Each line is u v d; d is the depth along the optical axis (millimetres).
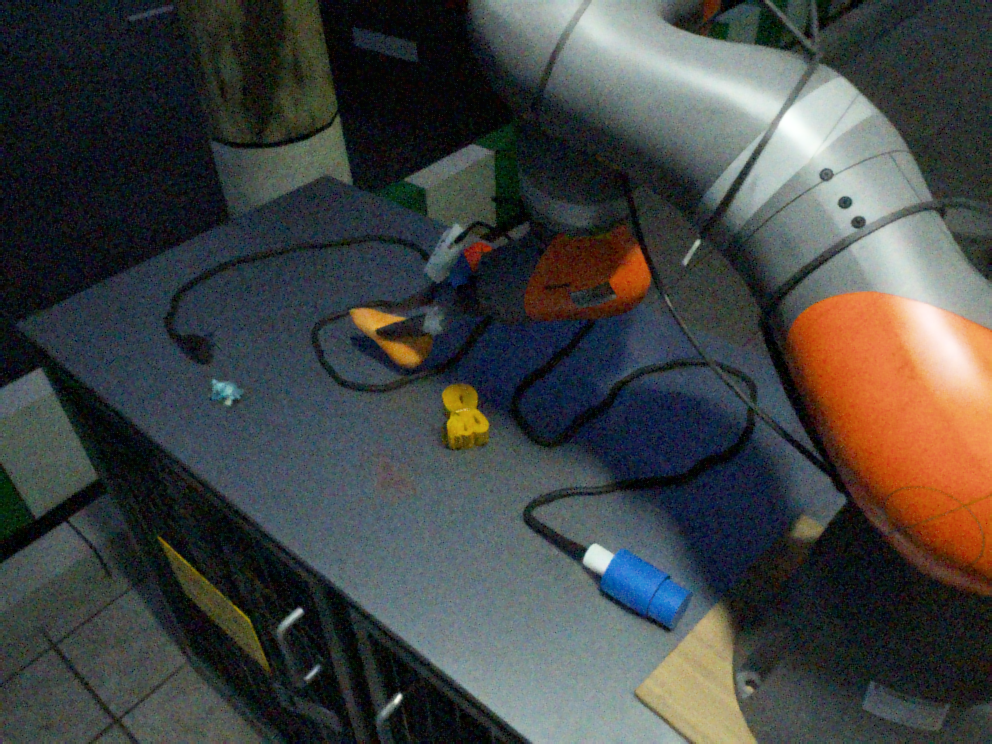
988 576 427
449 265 953
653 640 789
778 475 953
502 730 752
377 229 1428
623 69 507
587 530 896
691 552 870
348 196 1528
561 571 855
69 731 1814
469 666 772
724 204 508
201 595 1361
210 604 1350
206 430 1036
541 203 753
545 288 909
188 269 1339
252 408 1067
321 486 956
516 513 918
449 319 996
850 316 458
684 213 562
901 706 587
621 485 936
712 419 1030
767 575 834
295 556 888
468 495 940
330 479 965
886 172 470
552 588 838
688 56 502
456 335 1181
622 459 979
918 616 562
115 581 2129
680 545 877
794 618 663
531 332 1182
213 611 1365
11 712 1851
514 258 934
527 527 902
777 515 906
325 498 942
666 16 553
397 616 817
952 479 417
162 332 1203
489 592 836
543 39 517
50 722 1831
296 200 1520
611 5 512
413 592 838
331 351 1158
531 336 1175
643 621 806
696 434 1010
